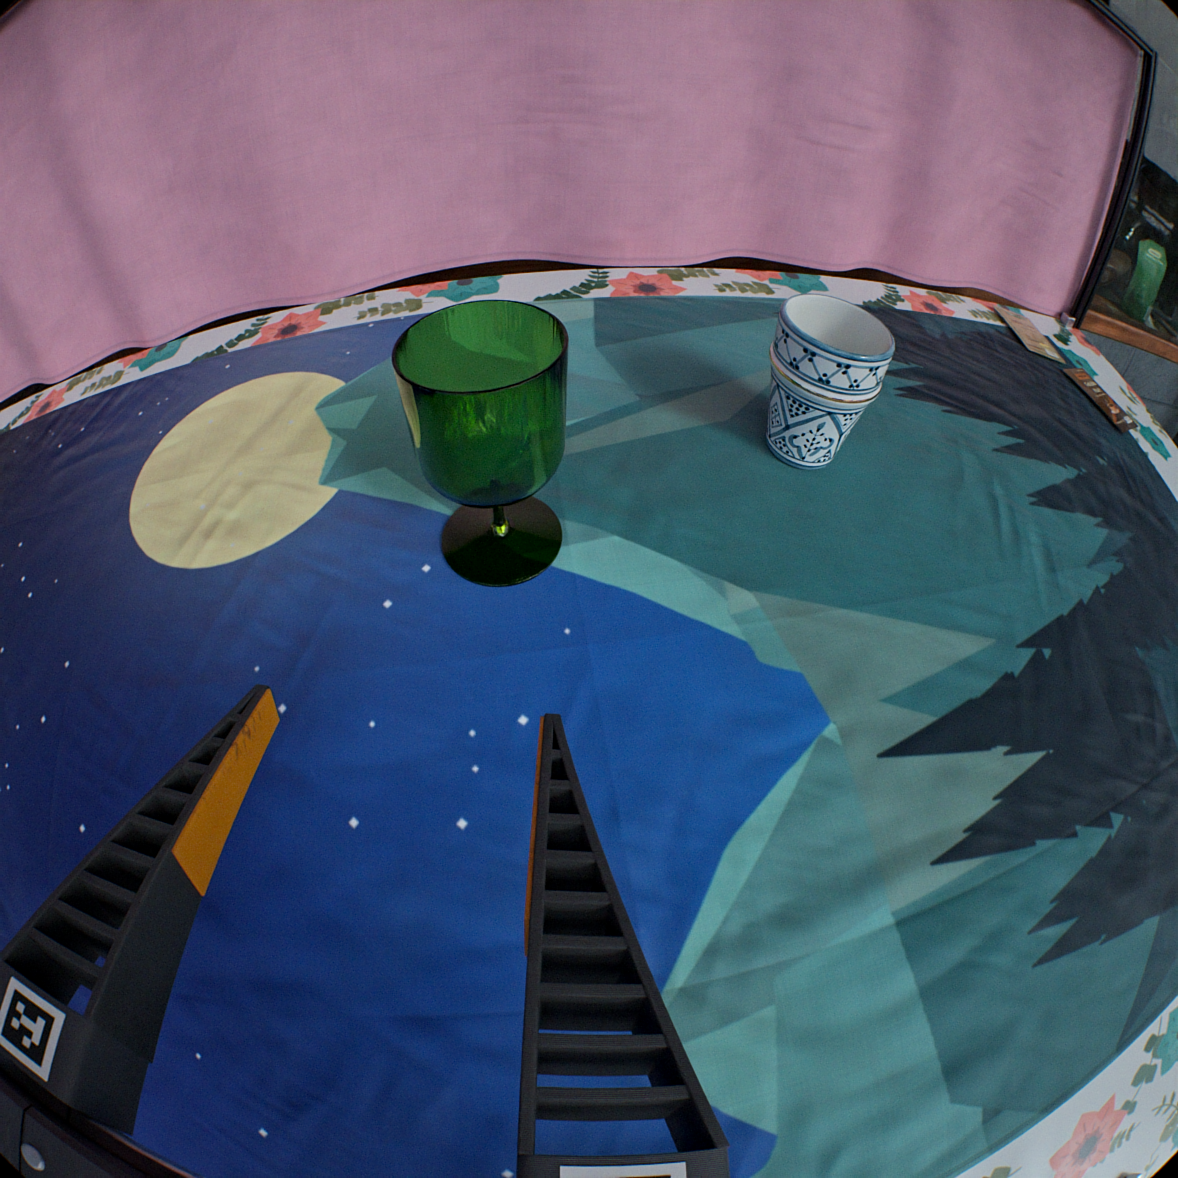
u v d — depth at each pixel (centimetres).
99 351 52.2
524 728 30.4
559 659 32.7
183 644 32.1
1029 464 44.3
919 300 61.0
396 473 40.4
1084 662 32.7
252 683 31.0
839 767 29.2
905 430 45.2
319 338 50.9
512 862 26.4
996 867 25.3
